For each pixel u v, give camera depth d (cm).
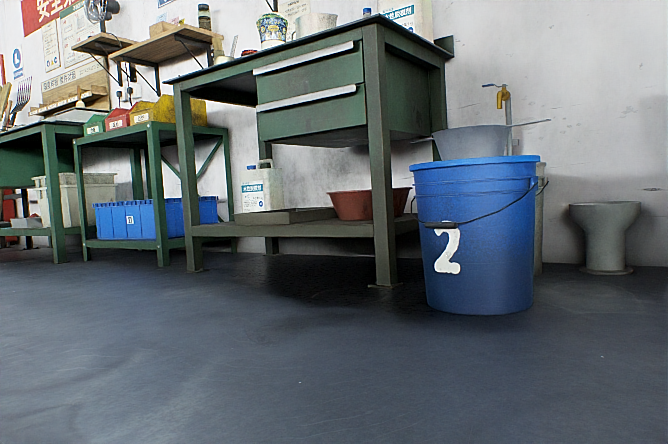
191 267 199.5
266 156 235.7
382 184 142.2
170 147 294.2
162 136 271.3
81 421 66.4
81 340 107.2
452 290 109.7
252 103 229.6
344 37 145.7
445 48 185.0
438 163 106.4
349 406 66.0
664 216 149.5
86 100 336.6
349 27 142.9
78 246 373.6
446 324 102.2
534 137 170.0
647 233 152.5
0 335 116.0
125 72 304.7
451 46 183.5
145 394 74.5
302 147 232.8
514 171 104.0
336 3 214.2
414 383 72.4
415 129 172.1
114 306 141.4
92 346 102.0
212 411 67.0
